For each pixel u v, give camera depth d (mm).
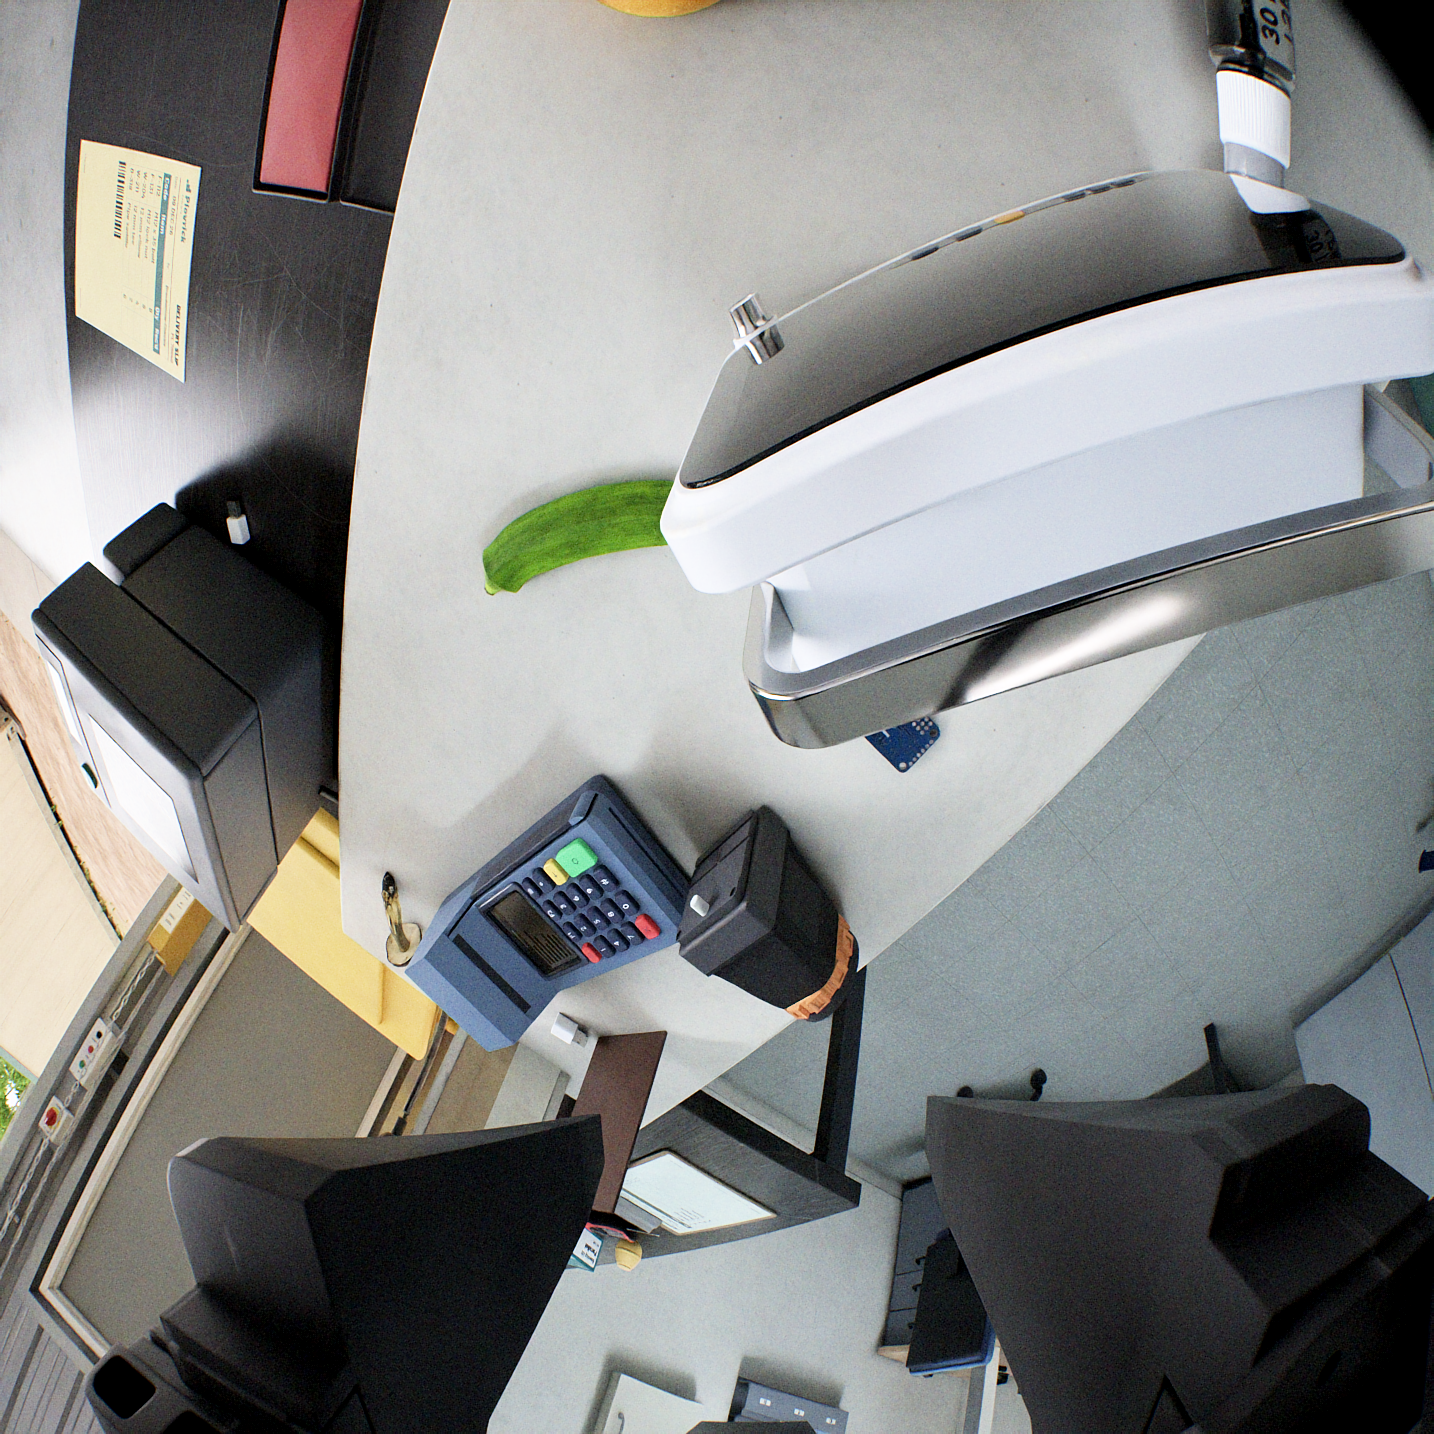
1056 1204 57
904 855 268
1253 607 52
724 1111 757
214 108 180
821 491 78
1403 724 565
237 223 234
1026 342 56
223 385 314
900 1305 2190
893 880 279
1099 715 188
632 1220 1080
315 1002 2076
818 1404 1865
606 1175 380
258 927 957
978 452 66
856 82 101
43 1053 5924
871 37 90
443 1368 65
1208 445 61
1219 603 55
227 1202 52
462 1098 495
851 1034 927
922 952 1678
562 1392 1687
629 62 116
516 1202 86
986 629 75
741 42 104
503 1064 525
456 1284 70
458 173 151
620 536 215
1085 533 84
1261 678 793
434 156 147
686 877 331
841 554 106
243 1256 53
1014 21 68
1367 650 578
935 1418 2067
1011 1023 1710
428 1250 66
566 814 305
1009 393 59
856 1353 2122
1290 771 841
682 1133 789
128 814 407
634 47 112
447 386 207
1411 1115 544
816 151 120
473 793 353
